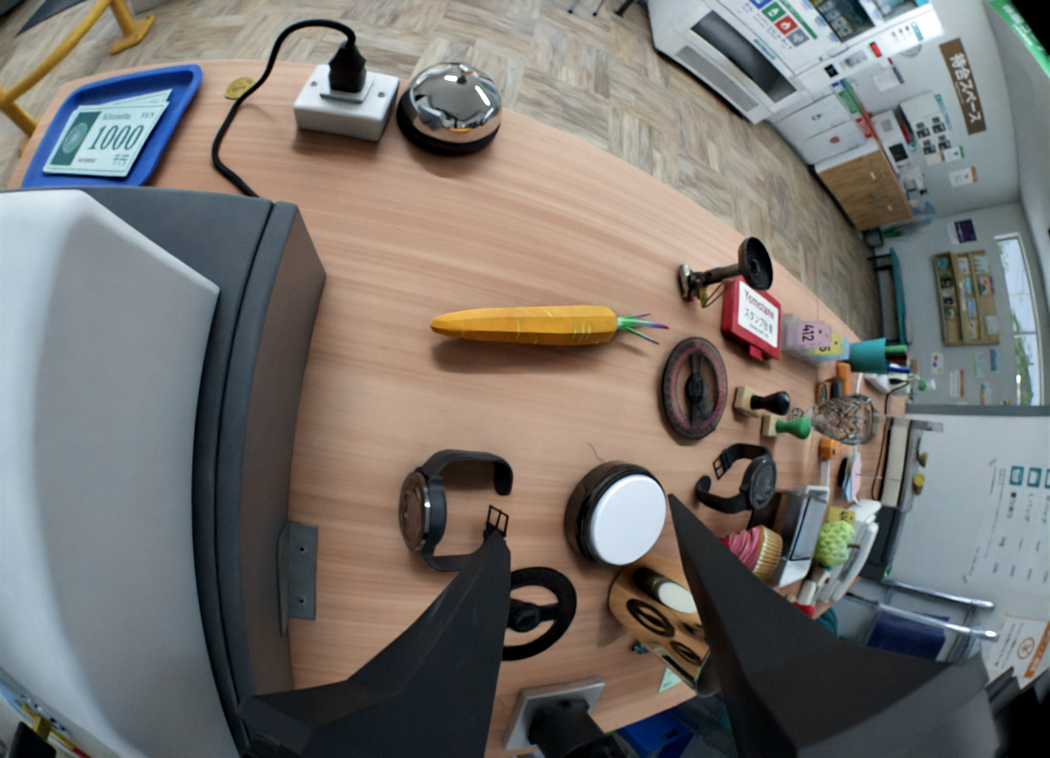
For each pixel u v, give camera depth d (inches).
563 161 11.18
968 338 64.00
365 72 7.16
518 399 10.44
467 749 2.31
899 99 44.43
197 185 7.26
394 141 9.29
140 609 2.21
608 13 59.12
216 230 4.35
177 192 4.03
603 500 9.92
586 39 55.73
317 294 8.11
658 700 12.85
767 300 14.02
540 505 10.63
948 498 21.38
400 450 9.31
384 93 7.98
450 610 2.95
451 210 9.87
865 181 75.47
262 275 4.66
